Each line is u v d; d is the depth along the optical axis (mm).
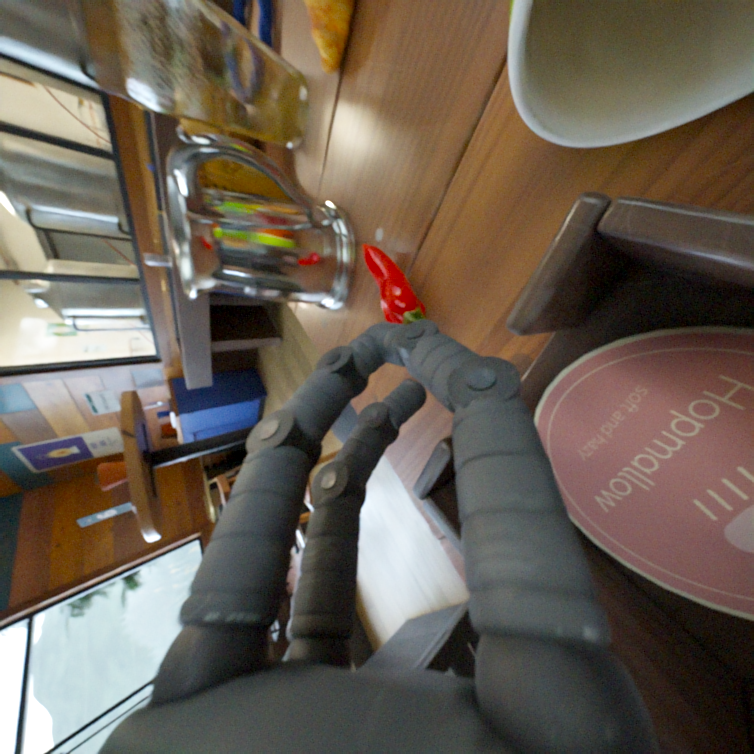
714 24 74
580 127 84
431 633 1116
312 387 92
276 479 70
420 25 155
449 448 104
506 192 133
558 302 76
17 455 2519
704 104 77
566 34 82
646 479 99
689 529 93
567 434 117
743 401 80
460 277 160
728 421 83
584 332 110
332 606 76
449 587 1274
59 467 2853
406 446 221
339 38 196
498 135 132
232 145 139
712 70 75
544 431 124
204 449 1287
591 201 60
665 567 99
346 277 238
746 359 78
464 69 140
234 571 54
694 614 98
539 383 127
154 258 1664
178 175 146
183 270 226
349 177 226
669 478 95
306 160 276
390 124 183
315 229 216
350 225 232
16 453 2497
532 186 124
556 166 116
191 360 2045
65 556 2613
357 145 212
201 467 3541
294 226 205
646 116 83
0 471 2537
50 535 2673
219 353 2943
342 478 104
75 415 2552
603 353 104
